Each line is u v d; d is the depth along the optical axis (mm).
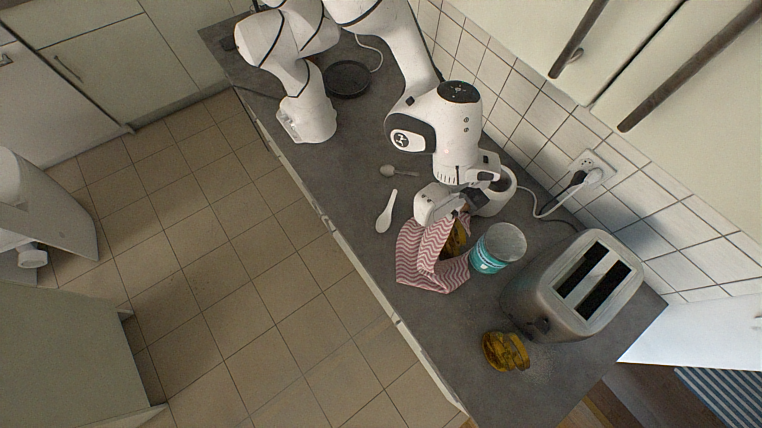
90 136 1918
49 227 1502
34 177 1547
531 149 898
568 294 616
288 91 827
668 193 650
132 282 1688
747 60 232
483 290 804
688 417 1467
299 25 660
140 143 2080
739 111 251
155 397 1462
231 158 2042
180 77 1985
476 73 913
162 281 1693
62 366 1093
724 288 661
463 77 968
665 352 907
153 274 1708
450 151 527
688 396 1504
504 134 955
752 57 230
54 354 1093
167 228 1825
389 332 1603
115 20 1580
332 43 739
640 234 756
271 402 1462
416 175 946
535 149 885
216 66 2070
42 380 1004
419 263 778
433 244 757
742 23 200
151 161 2021
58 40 1509
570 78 351
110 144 2072
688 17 246
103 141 2066
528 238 869
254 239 1806
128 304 1638
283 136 1004
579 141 755
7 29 1388
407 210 899
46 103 1660
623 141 668
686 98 275
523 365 601
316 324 1613
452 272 818
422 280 804
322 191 920
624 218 768
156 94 1975
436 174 593
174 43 1818
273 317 1624
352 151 984
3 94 1529
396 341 1585
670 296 781
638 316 784
